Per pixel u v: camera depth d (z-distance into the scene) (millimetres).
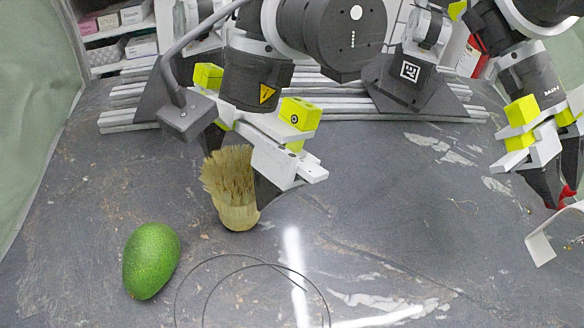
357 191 444
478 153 535
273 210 409
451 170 494
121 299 297
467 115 551
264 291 337
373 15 166
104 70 1322
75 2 1105
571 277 366
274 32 191
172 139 471
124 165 427
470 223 425
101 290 297
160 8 1108
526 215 446
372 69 605
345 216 414
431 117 567
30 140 362
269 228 391
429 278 363
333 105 518
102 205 376
